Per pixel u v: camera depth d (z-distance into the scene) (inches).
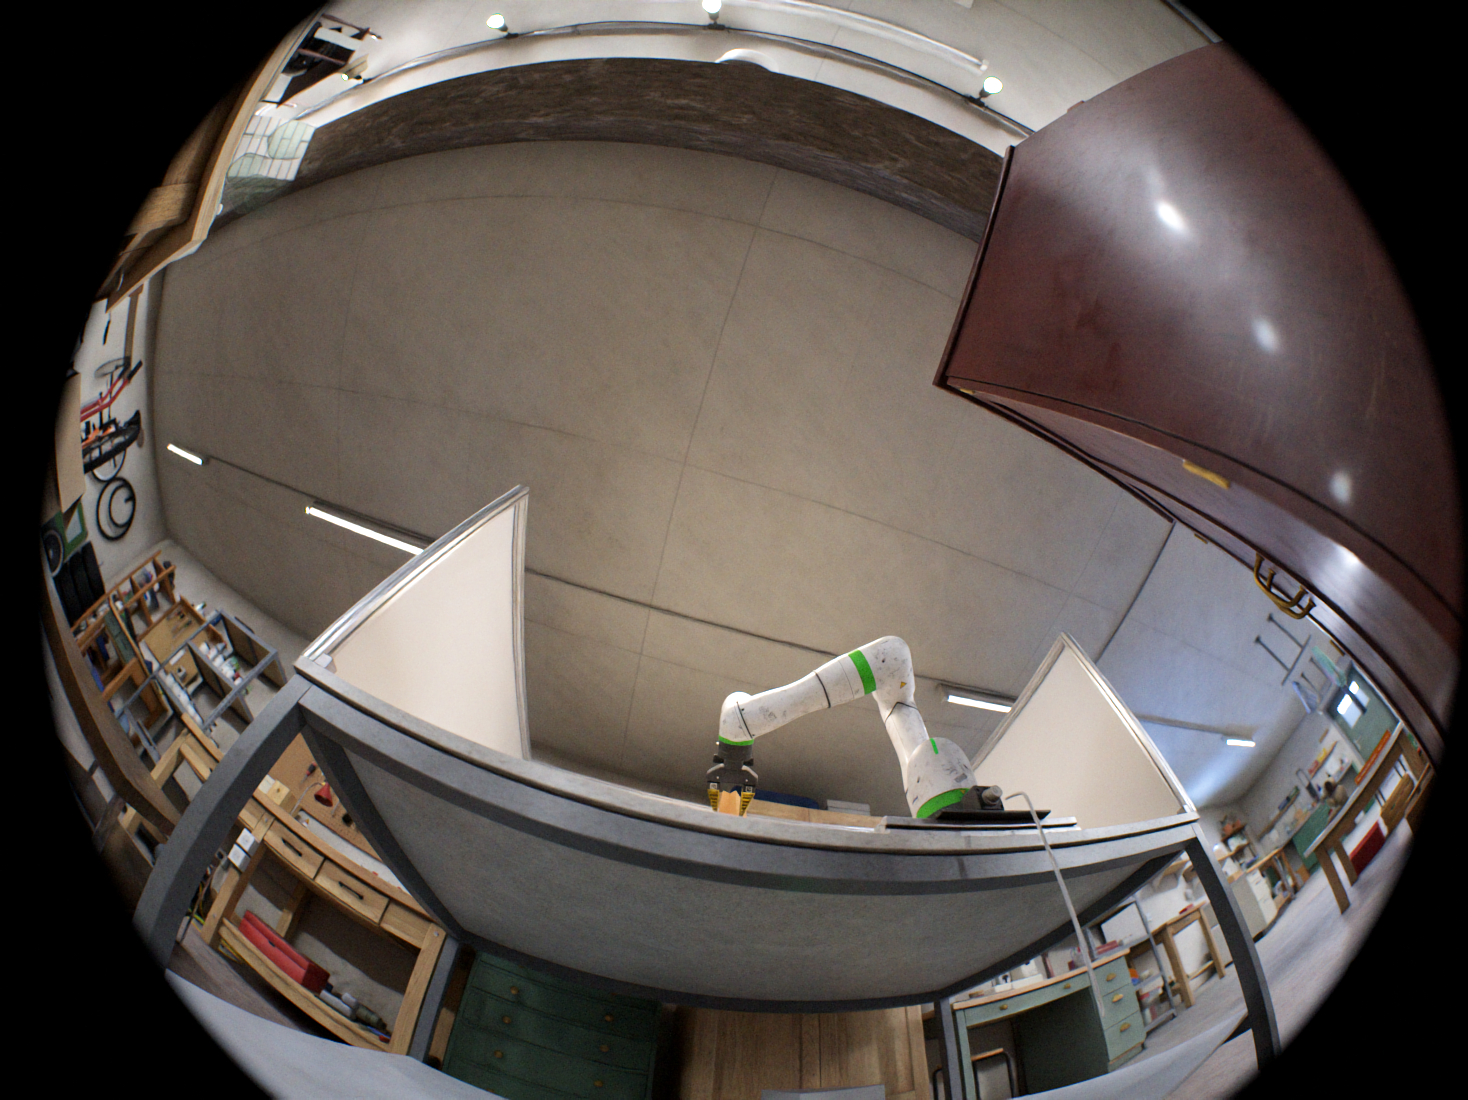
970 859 20.93
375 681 26.75
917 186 41.14
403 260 51.40
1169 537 70.67
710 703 92.49
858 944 29.23
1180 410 10.97
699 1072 35.03
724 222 52.71
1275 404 6.41
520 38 29.77
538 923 31.01
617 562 78.29
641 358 62.58
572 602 82.40
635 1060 36.61
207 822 6.92
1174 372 11.15
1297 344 4.87
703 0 28.76
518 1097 23.96
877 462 69.02
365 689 25.41
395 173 41.60
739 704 45.56
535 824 17.60
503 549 47.93
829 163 42.52
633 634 85.15
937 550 75.45
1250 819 126.73
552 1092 27.19
